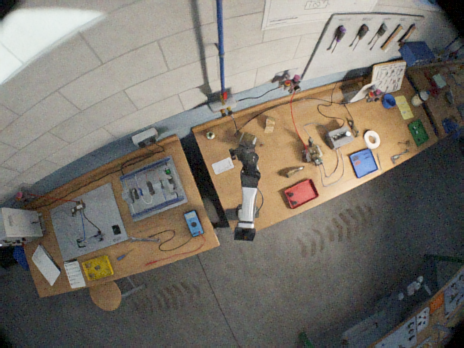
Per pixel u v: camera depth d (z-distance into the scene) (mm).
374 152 1583
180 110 1270
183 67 916
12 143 780
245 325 2211
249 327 2207
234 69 1068
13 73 482
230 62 1000
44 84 618
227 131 1609
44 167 1140
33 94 625
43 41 458
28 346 2066
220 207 2408
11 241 1170
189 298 2264
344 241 2338
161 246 1495
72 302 2231
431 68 1735
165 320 2221
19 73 500
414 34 1068
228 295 2268
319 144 1592
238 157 1233
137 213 1485
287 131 1607
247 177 1137
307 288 2267
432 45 1268
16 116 660
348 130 1535
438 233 2314
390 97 1608
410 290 2010
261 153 1584
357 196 2411
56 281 1444
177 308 2245
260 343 2172
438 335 1236
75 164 1311
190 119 1426
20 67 482
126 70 785
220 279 2296
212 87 1162
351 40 1030
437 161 2469
